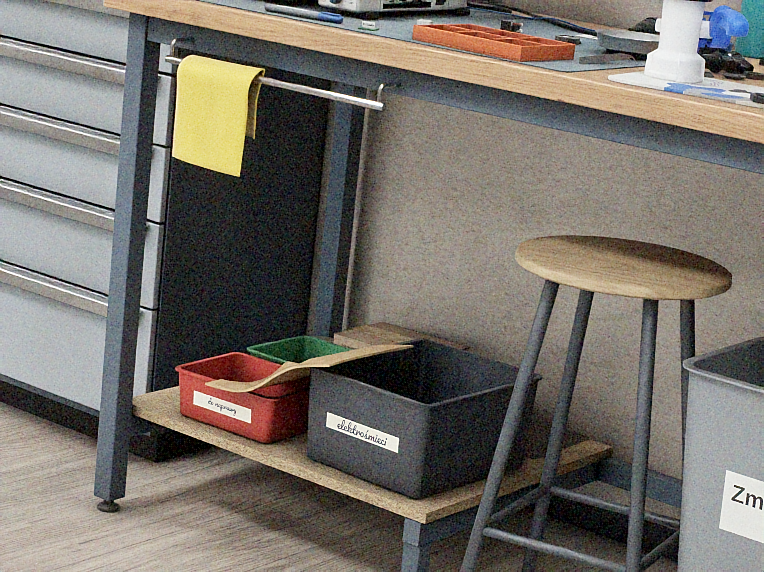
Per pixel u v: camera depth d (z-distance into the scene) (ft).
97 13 11.738
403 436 10.112
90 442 12.379
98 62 11.765
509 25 10.198
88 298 11.969
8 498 11.292
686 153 8.661
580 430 11.745
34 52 11.990
